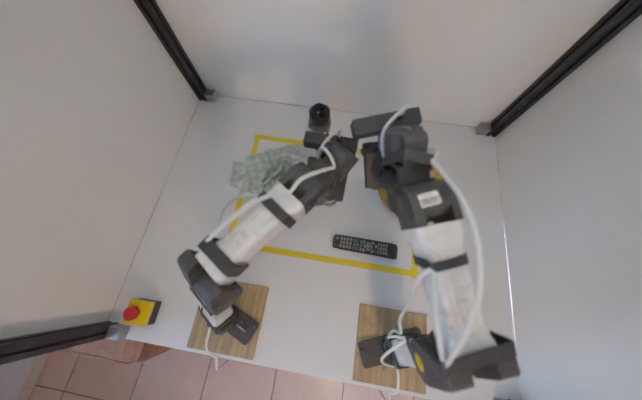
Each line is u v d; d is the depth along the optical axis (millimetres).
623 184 494
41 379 1439
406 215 323
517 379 667
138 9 677
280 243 805
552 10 556
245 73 883
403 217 327
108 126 642
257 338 704
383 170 413
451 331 288
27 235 504
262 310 728
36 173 503
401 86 825
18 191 479
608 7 534
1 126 442
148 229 828
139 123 737
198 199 863
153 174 825
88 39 563
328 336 709
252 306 732
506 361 277
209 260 349
